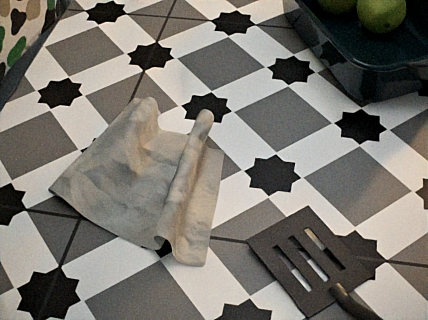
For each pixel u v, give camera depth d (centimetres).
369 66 71.3
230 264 61.4
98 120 76.2
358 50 83.5
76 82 81.4
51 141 73.9
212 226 64.7
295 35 87.4
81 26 90.4
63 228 64.9
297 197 67.1
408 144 72.1
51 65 84.1
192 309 58.0
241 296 58.8
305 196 67.1
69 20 91.6
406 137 72.9
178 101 78.2
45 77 82.4
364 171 69.4
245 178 69.1
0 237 64.2
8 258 62.3
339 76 77.4
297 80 80.5
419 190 67.3
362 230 63.8
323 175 69.1
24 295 59.3
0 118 77.0
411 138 72.8
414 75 74.1
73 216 66.0
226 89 79.6
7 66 83.3
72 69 83.4
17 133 75.0
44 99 79.2
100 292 59.4
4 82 124.4
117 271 61.1
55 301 58.8
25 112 77.6
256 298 58.6
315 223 63.5
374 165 70.0
